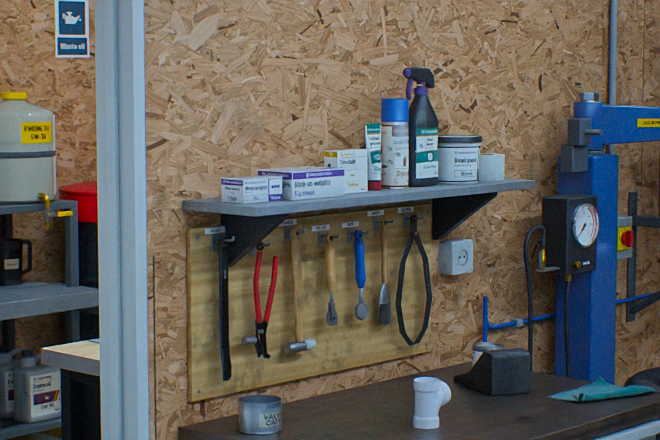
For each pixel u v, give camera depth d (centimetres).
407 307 389.8
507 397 367.4
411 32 386.3
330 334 370.0
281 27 353.6
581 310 425.1
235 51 343.8
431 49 392.4
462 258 400.5
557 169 435.4
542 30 425.9
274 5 351.5
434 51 393.3
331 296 364.1
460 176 376.6
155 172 329.5
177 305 336.5
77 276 673.1
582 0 438.7
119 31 325.3
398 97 384.4
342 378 376.5
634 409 355.8
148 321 330.8
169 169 332.2
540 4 424.4
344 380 377.1
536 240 430.5
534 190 428.2
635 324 470.2
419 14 388.1
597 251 422.8
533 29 422.9
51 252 724.5
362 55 373.9
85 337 688.9
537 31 424.3
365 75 375.1
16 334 713.3
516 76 418.8
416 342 388.9
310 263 363.3
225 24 341.1
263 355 349.4
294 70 357.5
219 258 338.7
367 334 379.6
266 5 349.7
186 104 334.5
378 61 378.2
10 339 705.7
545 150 430.7
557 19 430.6
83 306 654.4
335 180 343.6
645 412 359.3
